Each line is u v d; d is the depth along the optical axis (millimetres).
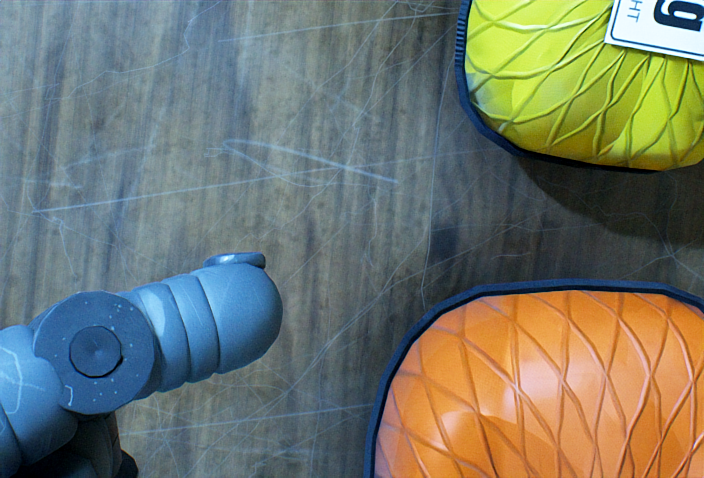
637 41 432
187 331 225
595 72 434
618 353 452
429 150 477
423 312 488
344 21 462
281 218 470
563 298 465
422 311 488
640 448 449
